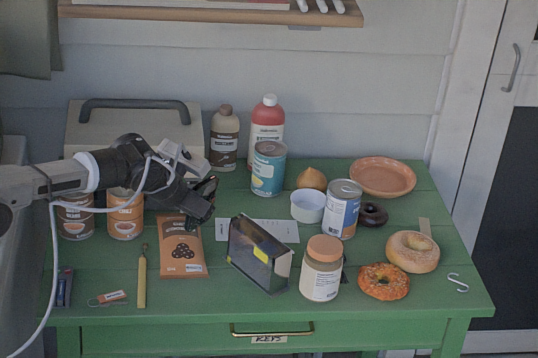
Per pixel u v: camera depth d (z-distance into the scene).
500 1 1.967
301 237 1.863
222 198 1.953
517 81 2.118
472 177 2.270
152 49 1.953
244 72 2.014
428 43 2.029
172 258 1.715
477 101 2.114
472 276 1.810
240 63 2.001
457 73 2.061
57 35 1.851
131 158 1.242
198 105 1.950
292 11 1.589
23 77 1.945
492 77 2.102
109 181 1.217
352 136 2.156
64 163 1.192
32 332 2.020
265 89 2.044
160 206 1.884
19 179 1.121
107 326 1.664
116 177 1.222
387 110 2.119
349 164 2.124
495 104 2.148
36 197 1.148
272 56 2.003
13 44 1.807
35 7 1.759
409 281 1.761
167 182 1.296
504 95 2.136
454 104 2.110
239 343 1.738
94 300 1.639
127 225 1.776
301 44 1.985
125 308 1.630
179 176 1.363
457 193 2.297
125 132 1.826
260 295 1.697
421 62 2.065
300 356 2.394
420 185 2.077
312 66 2.030
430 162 2.203
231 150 2.010
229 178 2.022
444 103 2.106
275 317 1.666
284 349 1.768
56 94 1.977
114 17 1.534
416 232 1.847
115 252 1.761
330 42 1.993
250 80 2.026
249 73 2.017
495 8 1.975
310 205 1.953
